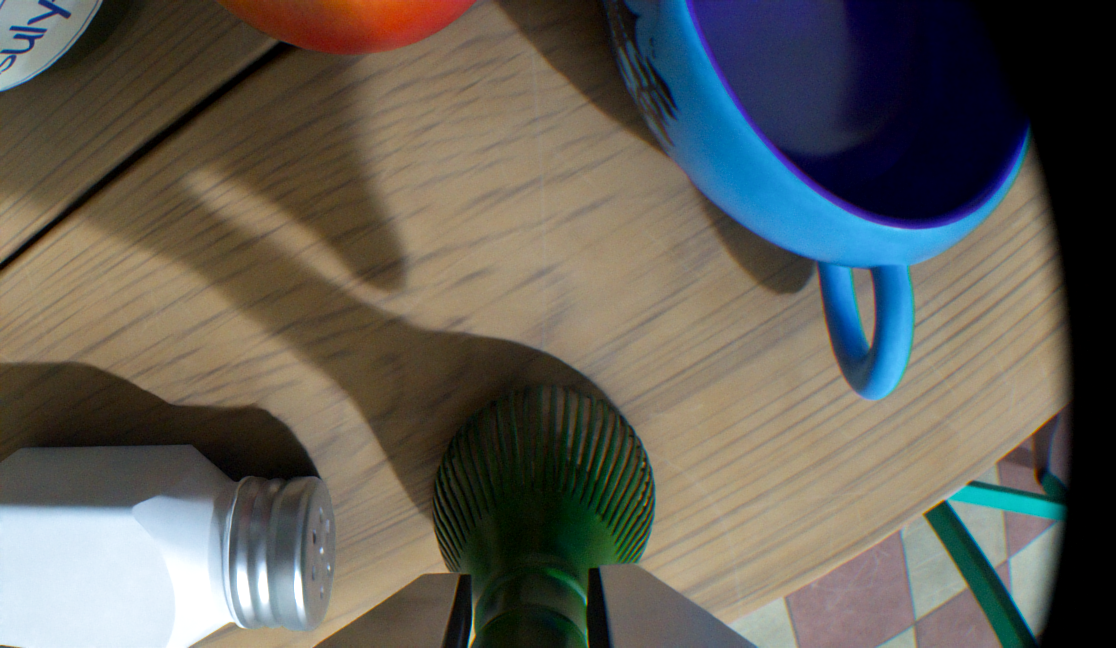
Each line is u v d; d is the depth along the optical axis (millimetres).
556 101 173
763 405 170
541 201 183
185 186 222
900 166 125
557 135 176
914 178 121
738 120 106
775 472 172
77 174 236
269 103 205
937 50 109
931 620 737
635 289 179
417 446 217
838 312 138
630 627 103
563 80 171
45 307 254
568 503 158
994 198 82
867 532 161
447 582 136
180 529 209
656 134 138
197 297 231
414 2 135
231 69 207
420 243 200
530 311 193
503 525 162
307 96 200
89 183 236
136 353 245
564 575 144
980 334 129
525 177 183
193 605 211
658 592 112
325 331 219
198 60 210
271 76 202
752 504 178
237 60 205
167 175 224
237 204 218
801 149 142
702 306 171
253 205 216
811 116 138
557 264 186
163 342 240
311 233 212
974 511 673
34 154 240
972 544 477
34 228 248
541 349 194
